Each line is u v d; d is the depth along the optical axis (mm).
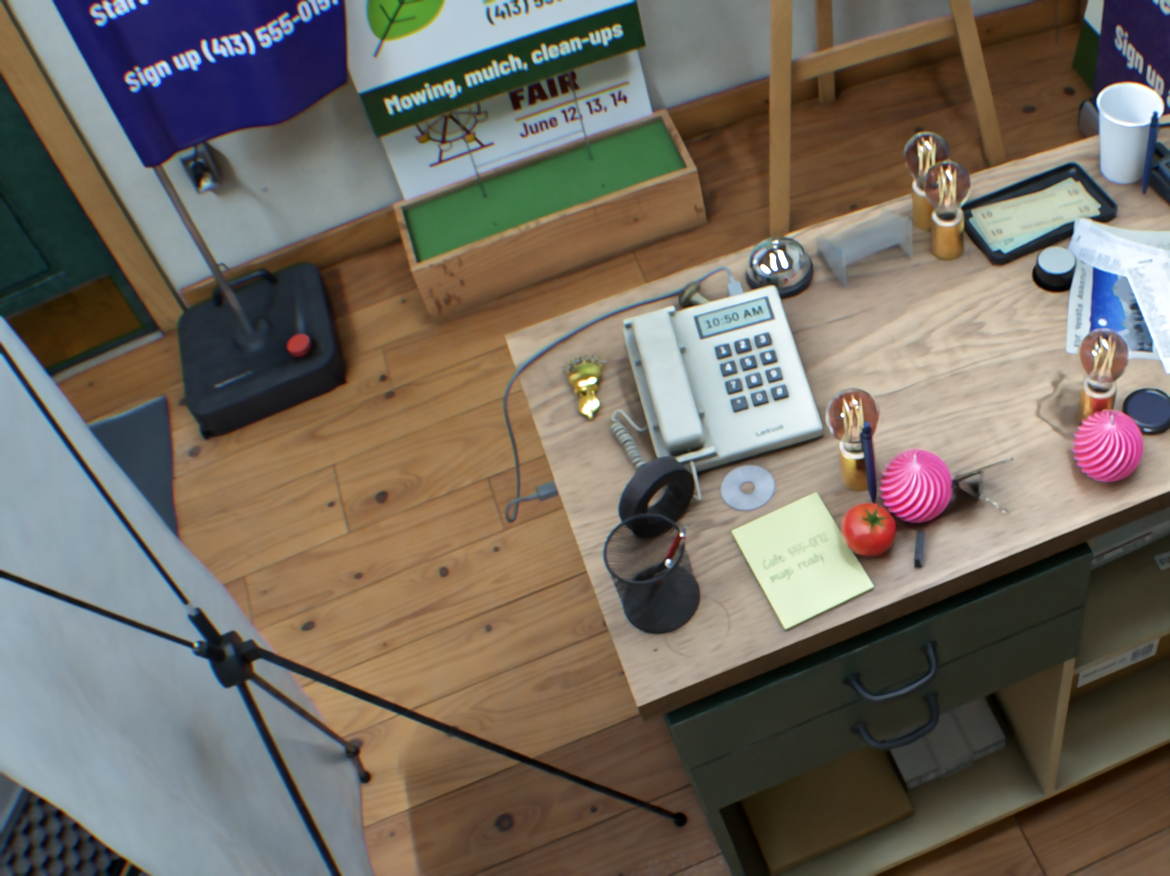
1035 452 1527
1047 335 1617
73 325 2748
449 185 2862
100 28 2045
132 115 2200
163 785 1342
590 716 2381
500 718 2379
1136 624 1897
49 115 2326
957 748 2187
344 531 2588
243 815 1625
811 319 1632
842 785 2170
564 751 2346
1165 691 2282
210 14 2133
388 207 2932
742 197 3053
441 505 2617
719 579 1443
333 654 2445
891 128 3174
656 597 1352
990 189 1749
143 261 2701
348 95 2660
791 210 3029
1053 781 2151
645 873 2232
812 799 2158
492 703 2394
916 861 2244
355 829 2072
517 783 2314
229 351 2731
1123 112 1730
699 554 1460
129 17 2071
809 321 1630
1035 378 1583
